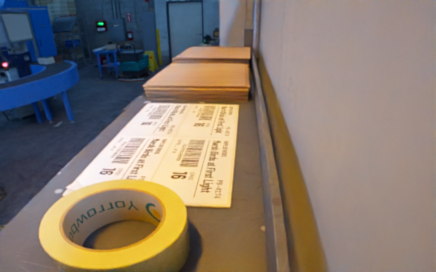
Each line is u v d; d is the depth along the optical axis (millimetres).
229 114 523
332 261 158
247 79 653
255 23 993
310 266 204
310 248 212
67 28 7243
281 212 212
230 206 288
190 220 268
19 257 214
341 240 150
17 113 3990
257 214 275
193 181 325
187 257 222
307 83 263
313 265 196
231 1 1986
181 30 7345
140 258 172
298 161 292
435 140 78
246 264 217
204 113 528
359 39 137
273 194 234
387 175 107
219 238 246
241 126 478
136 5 8480
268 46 691
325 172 195
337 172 170
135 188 245
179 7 6975
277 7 497
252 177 337
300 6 286
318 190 209
